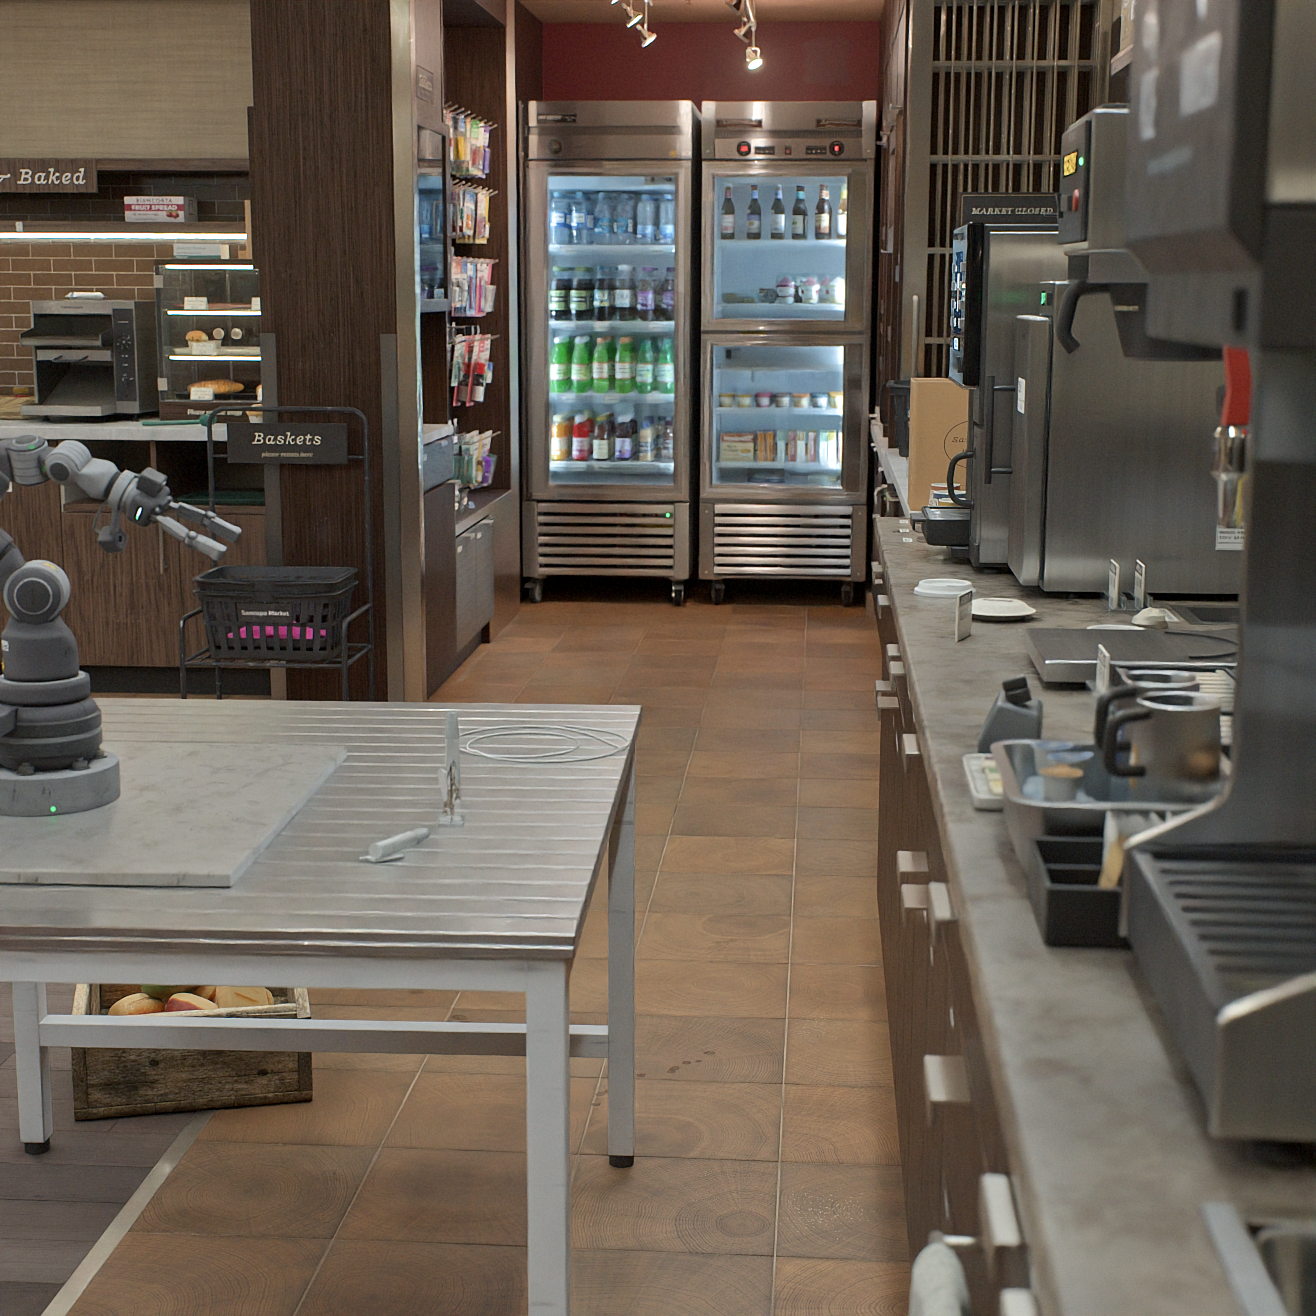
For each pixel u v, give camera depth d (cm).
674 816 532.0
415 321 602.2
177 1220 301.6
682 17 902.5
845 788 562.2
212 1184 313.7
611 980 314.4
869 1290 281.3
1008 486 329.2
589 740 286.8
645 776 575.1
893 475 518.5
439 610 669.1
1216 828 138.9
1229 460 181.8
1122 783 170.6
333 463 602.7
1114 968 140.4
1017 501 313.6
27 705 239.9
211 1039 319.4
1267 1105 107.1
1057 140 603.2
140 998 363.7
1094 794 178.6
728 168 845.1
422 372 687.0
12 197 720.7
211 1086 340.7
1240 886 132.0
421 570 617.0
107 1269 286.7
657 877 476.9
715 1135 332.2
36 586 238.5
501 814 246.5
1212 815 138.8
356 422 607.9
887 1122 337.6
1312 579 135.5
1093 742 178.3
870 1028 380.3
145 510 230.2
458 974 202.9
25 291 726.3
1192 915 125.0
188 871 216.3
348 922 204.5
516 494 848.1
